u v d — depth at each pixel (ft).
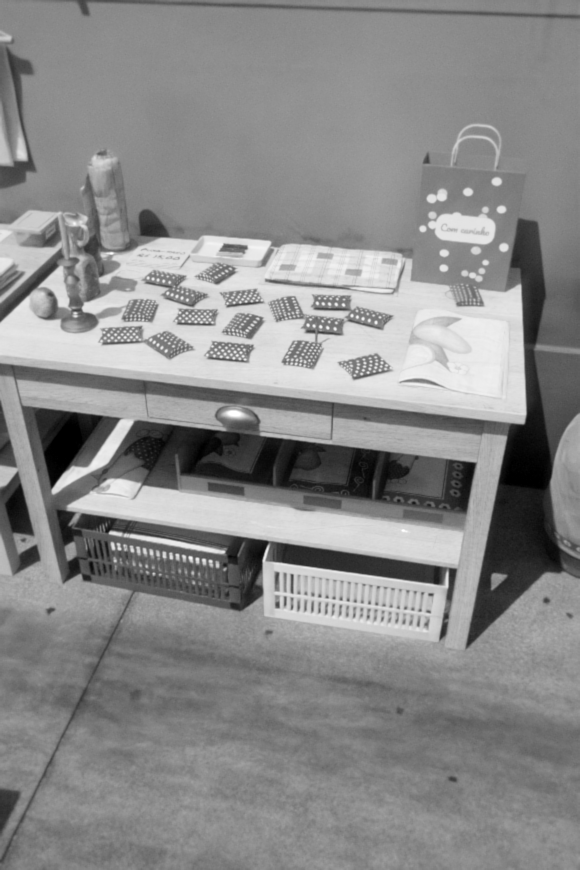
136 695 6.433
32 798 5.761
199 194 7.393
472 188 6.264
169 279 6.746
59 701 6.389
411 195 6.991
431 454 5.707
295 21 6.386
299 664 6.674
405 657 6.730
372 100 6.607
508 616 7.085
